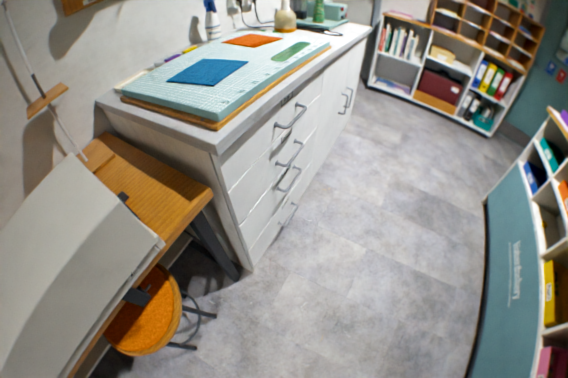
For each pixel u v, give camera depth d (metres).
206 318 0.938
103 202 0.251
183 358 0.809
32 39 0.280
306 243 1.180
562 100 1.045
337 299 0.990
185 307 0.669
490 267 0.910
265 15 1.113
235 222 0.658
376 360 0.791
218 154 0.402
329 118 1.100
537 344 0.340
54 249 0.204
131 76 0.619
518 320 0.513
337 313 0.948
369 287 1.017
